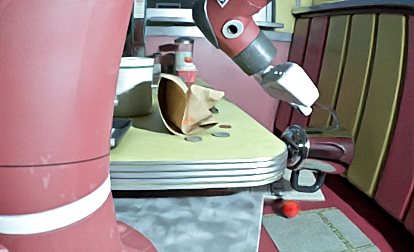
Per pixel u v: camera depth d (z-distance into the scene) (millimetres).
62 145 168
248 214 365
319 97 1113
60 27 158
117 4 188
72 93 168
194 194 413
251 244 306
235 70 1414
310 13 1281
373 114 801
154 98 742
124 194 404
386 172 710
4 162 149
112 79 200
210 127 459
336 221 776
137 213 359
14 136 150
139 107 555
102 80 187
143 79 552
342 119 953
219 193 418
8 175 150
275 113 1485
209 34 612
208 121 462
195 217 357
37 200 161
